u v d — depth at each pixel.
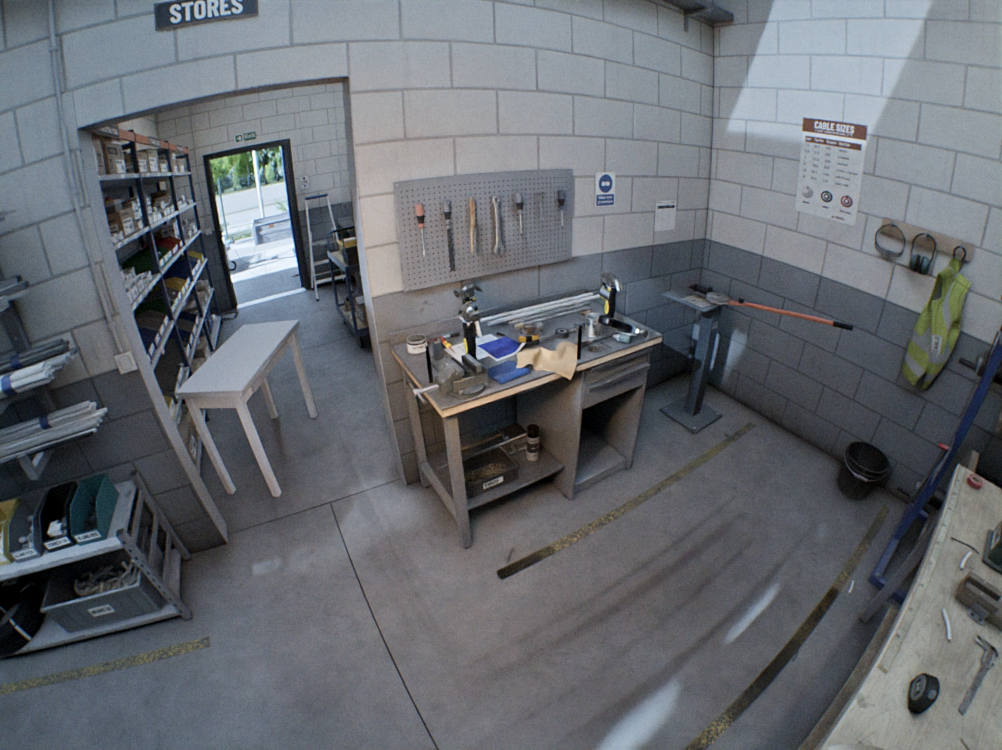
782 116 2.064
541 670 1.434
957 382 1.534
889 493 1.982
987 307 1.321
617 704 1.272
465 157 1.839
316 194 5.291
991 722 0.348
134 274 2.132
